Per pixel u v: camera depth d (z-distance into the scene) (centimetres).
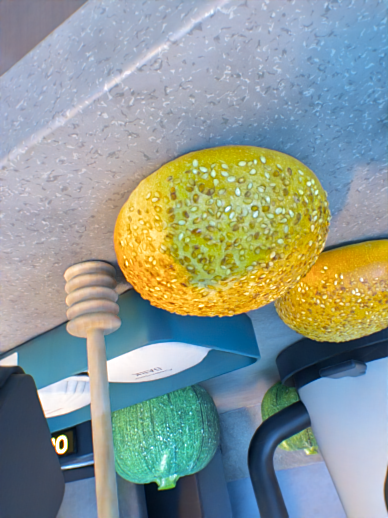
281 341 34.2
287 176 11.5
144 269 12.3
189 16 8.8
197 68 9.7
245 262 11.6
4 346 23.1
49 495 7.2
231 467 65.9
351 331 20.2
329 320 19.4
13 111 11.7
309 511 60.8
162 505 54.2
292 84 10.7
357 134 12.9
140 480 32.8
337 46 9.9
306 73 10.5
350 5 9.1
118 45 10.0
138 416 31.9
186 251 11.3
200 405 33.6
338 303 18.7
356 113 12.1
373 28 9.7
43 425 7.1
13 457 6.2
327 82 10.9
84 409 32.2
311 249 12.7
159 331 18.0
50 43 11.8
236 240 11.1
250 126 11.7
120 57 9.8
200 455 32.5
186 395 33.3
